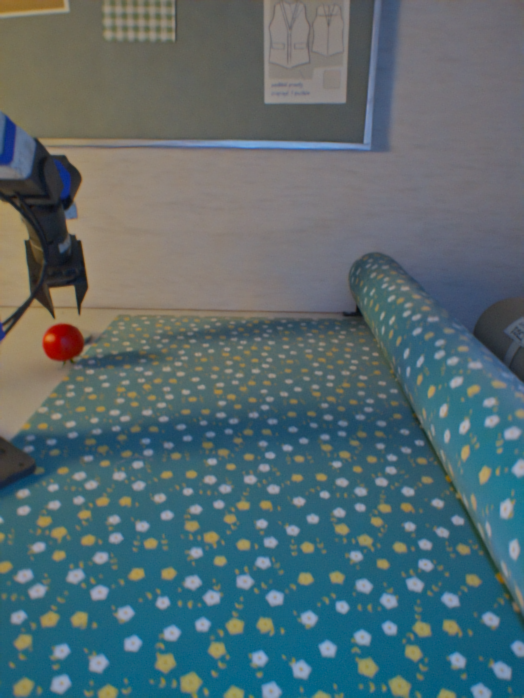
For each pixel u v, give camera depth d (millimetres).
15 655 353
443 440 466
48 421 654
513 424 399
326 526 485
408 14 903
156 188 1023
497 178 1007
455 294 1097
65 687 333
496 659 357
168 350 883
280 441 622
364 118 959
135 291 1103
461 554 452
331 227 1048
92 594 405
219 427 650
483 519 377
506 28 908
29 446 600
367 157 996
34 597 400
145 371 802
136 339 929
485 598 407
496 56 926
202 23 903
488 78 940
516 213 1031
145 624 381
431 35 915
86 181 1019
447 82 944
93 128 971
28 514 490
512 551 330
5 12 896
